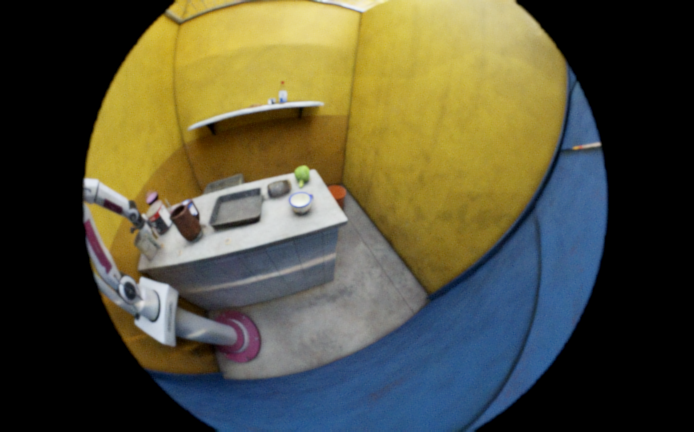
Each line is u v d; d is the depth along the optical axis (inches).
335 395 7.49
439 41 18.66
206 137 42.45
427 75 27.82
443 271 39.31
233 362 19.31
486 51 10.60
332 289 47.82
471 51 13.77
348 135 74.99
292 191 33.38
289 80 46.34
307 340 32.80
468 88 20.16
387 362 13.25
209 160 48.84
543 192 10.40
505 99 13.51
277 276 32.80
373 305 44.11
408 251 54.02
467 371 2.96
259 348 26.39
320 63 46.19
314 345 31.81
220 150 49.60
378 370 11.69
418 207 45.85
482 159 23.81
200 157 45.35
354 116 65.38
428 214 42.56
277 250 26.68
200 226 20.20
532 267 5.67
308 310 40.86
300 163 74.52
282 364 24.61
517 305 4.43
